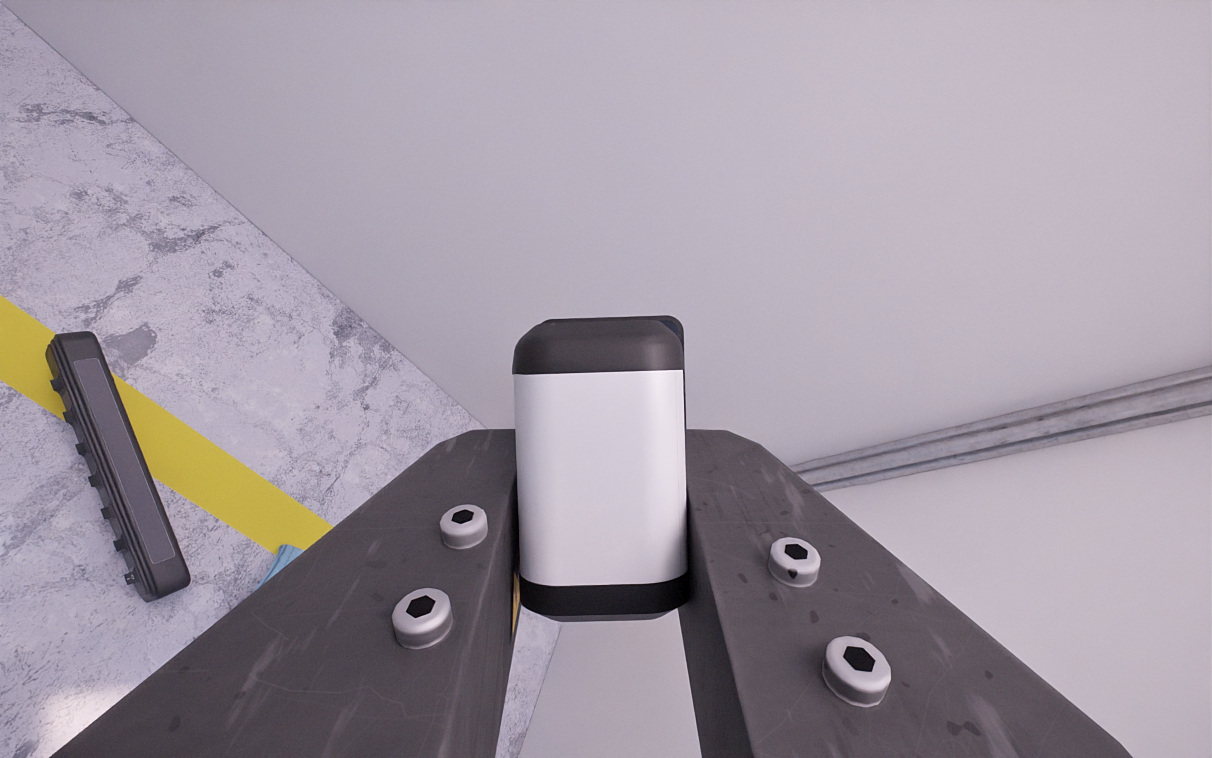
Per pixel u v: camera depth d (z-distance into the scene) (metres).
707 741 0.066
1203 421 0.308
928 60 0.247
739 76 0.271
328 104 0.342
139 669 0.304
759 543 0.071
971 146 0.266
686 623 0.083
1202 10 0.213
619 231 0.350
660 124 0.297
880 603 0.062
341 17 0.303
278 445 0.395
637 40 0.272
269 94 0.349
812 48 0.255
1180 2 0.213
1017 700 0.052
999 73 0.243
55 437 0.308
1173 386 0.315
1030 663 0.283
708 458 0.090
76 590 0.296
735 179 0.307
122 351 0.344
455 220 0.378
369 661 0.054
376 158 0.360
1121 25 0.222
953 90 0.252
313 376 0.430
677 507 0.078
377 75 0.321
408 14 0.293
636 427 0.075
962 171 0.274
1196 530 0.277
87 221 0.352
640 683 0.429
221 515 0.355
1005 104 0.251
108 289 0.349
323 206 0.401
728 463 0.089
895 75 0.254
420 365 0.502
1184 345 0.305
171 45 0.343
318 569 0.066
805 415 0.417
